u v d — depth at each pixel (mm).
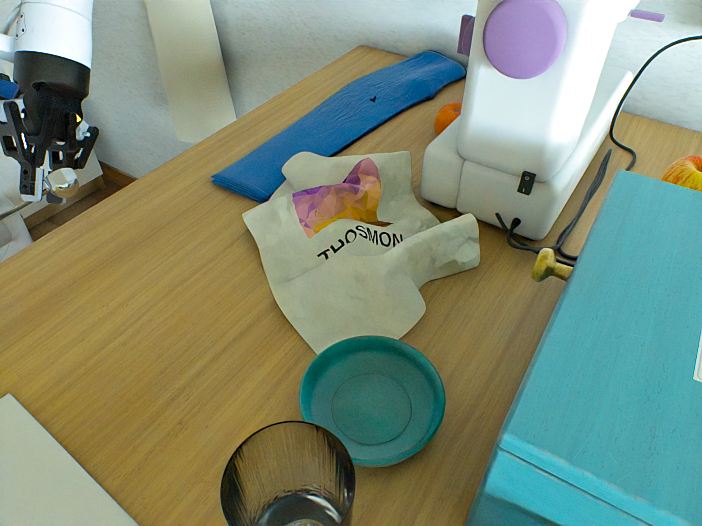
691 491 270
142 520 399
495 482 326
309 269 584
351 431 445
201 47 1213
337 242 579
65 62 575
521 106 527
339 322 536
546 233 609
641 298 366
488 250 618
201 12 1167
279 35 1172
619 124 831
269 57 1226
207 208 674
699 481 274
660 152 773
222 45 1288
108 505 402
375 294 527
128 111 1694
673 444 288
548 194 569
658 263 392
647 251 401
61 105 604
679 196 451
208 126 1345
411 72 934
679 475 276
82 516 396
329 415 454
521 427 295
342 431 445
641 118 845
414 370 482
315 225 576
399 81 905
